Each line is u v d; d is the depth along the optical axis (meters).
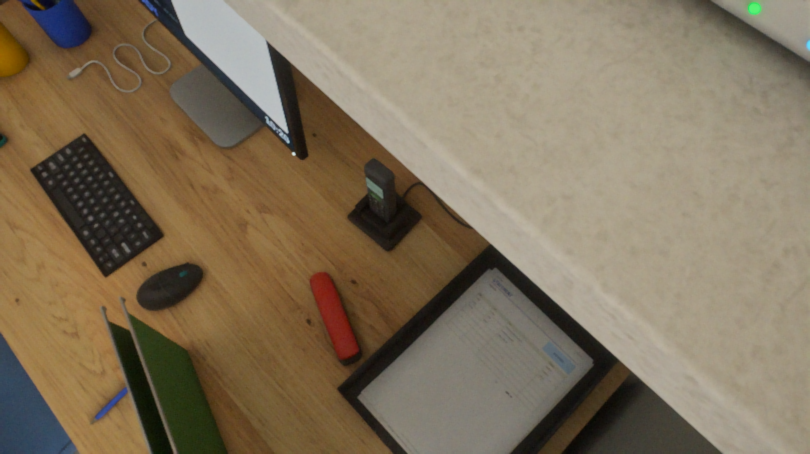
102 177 0.982
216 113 1.038
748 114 0.176
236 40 0.765
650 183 0.166
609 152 0.170
